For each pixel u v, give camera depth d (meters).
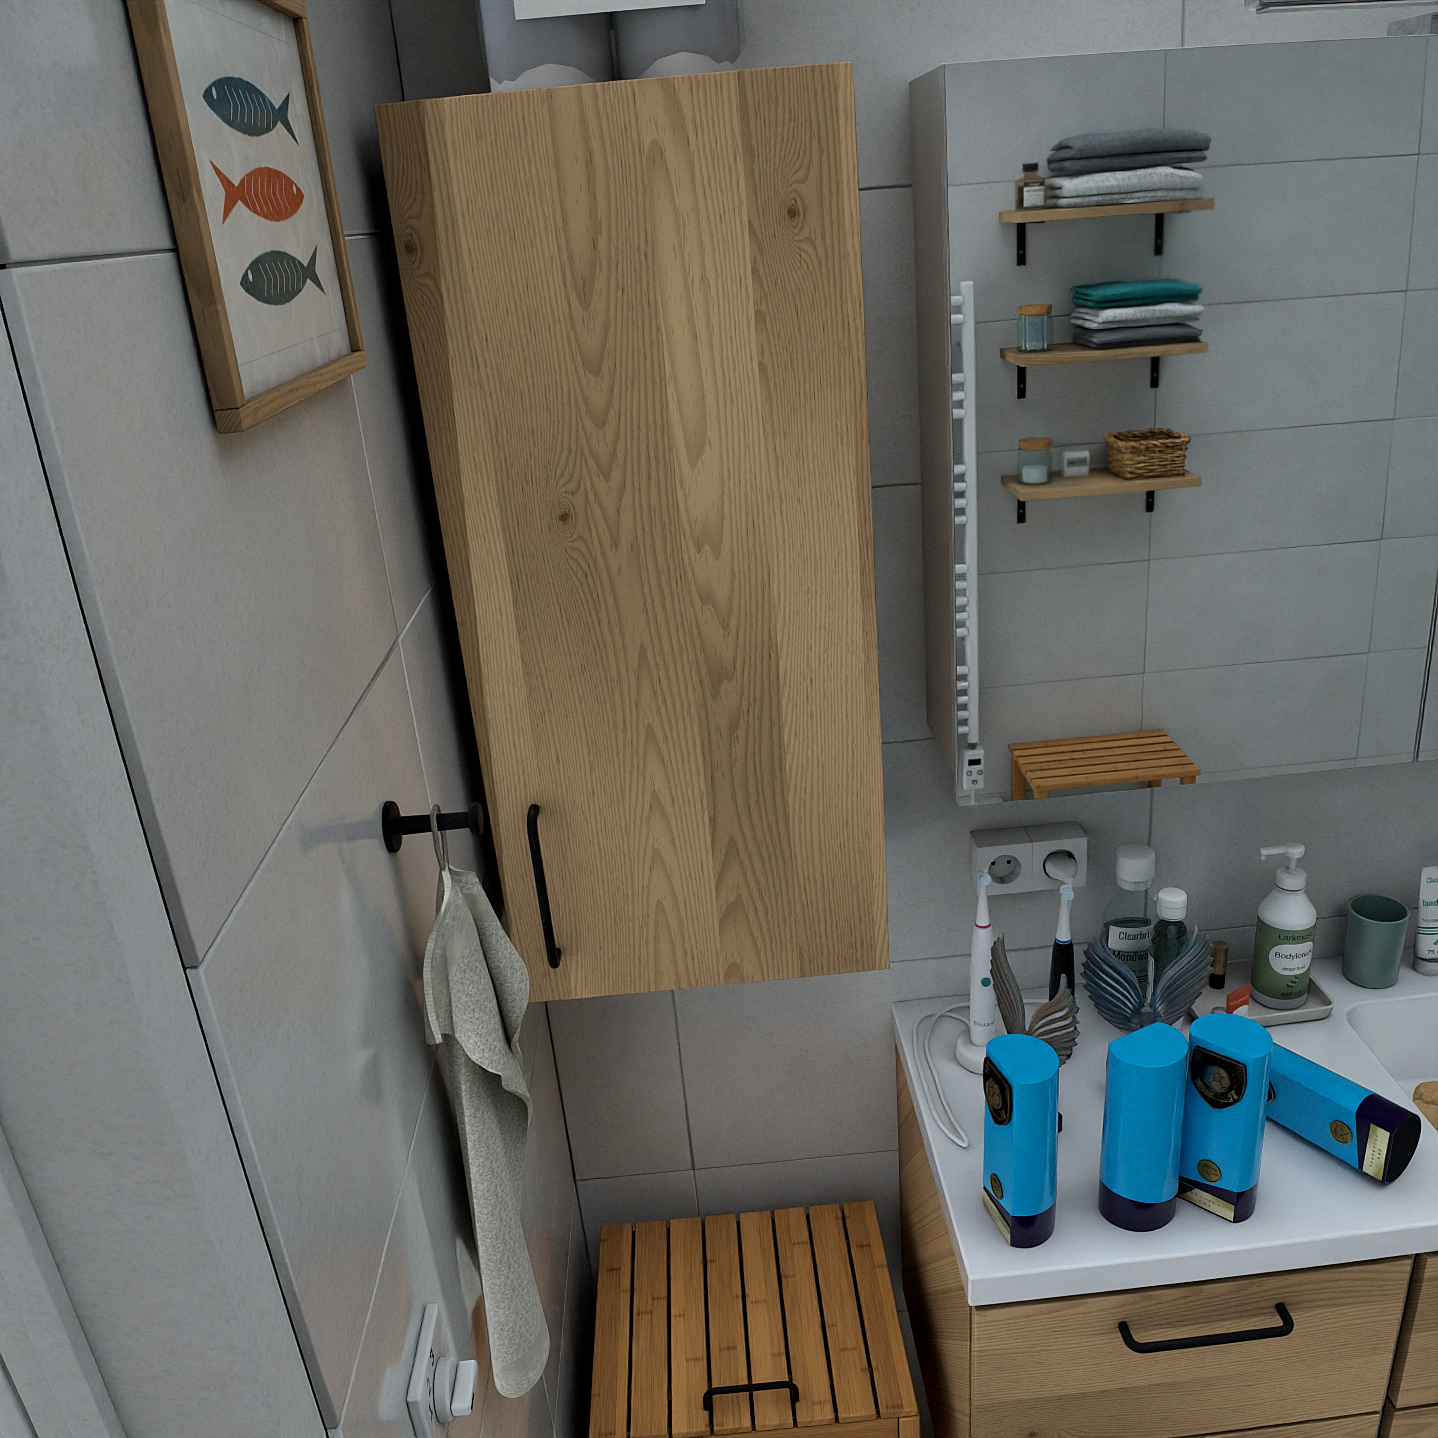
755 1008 1.611
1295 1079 1.301
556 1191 1.534
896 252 1.275
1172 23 1.203
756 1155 1.701
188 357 0.615
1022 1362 1.240
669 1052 1.632
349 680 0.851
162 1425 0.593
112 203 0.541
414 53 1.187
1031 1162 1.176
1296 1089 1.301
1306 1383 1.273
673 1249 1.619
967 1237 1.238
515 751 1.183
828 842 1.233
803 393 1.071
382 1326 0.780
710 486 1.097
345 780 0.822
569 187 1.001
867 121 1.227
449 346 1.043
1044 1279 1.196
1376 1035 1.534
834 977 1.599
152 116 0.581
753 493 1.101
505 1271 0.990
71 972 0.495
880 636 1.430
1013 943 1.593
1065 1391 1.259
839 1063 1.649
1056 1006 1.277
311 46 0.824
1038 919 1.581
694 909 1.255
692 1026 1.618
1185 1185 1.246
